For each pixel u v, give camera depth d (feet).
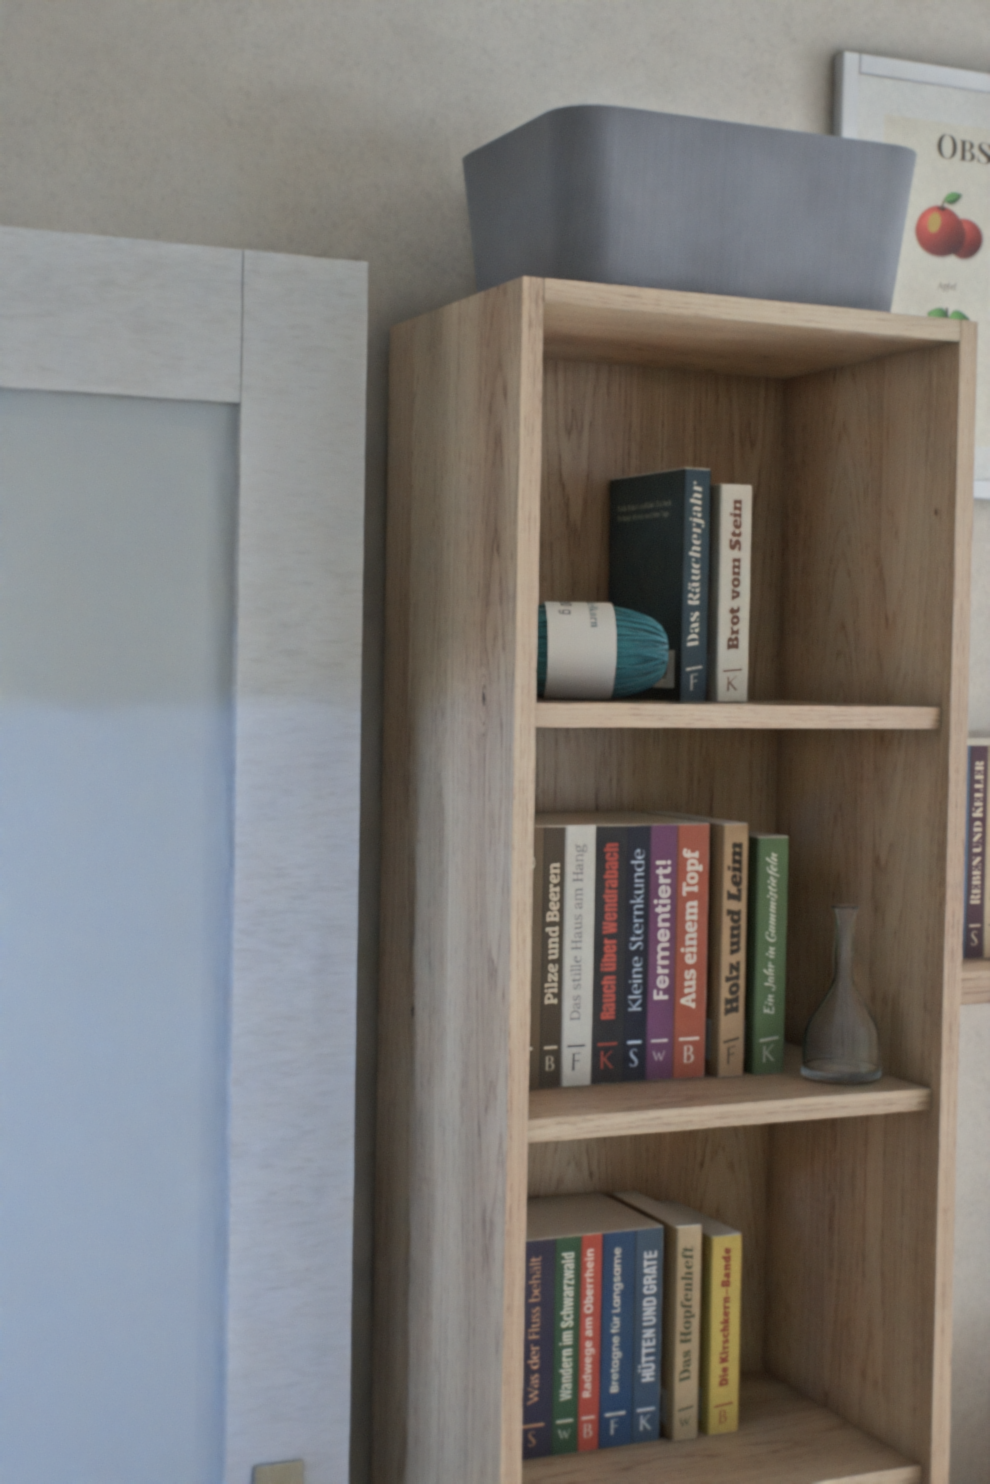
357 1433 6.220
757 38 6.578
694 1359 6.074
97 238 5.267
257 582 5.469
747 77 6.569
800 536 6.512
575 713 5.386
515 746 5.278
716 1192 6.607
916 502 5.955
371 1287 6.219
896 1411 6.032
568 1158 6.392
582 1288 5.940
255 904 5.501
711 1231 6.134
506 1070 5.312
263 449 5.461
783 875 6.035
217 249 5.392
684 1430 6.070
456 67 6.176
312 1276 5.605
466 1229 5.543
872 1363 6.143
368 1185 6.203
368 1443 6.235
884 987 6.092
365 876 6.161
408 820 5.930
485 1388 5.427
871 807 6.155
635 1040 5.884
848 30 6.710
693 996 5.954
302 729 5.534
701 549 5.923
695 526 5.912
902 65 6.728
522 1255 5.342
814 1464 5.902
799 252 5.628
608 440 6.352
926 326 5.724
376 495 6.128
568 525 6.309
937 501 5.865
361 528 5.578
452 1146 5.631
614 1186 6.460
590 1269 5.948
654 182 5.430
